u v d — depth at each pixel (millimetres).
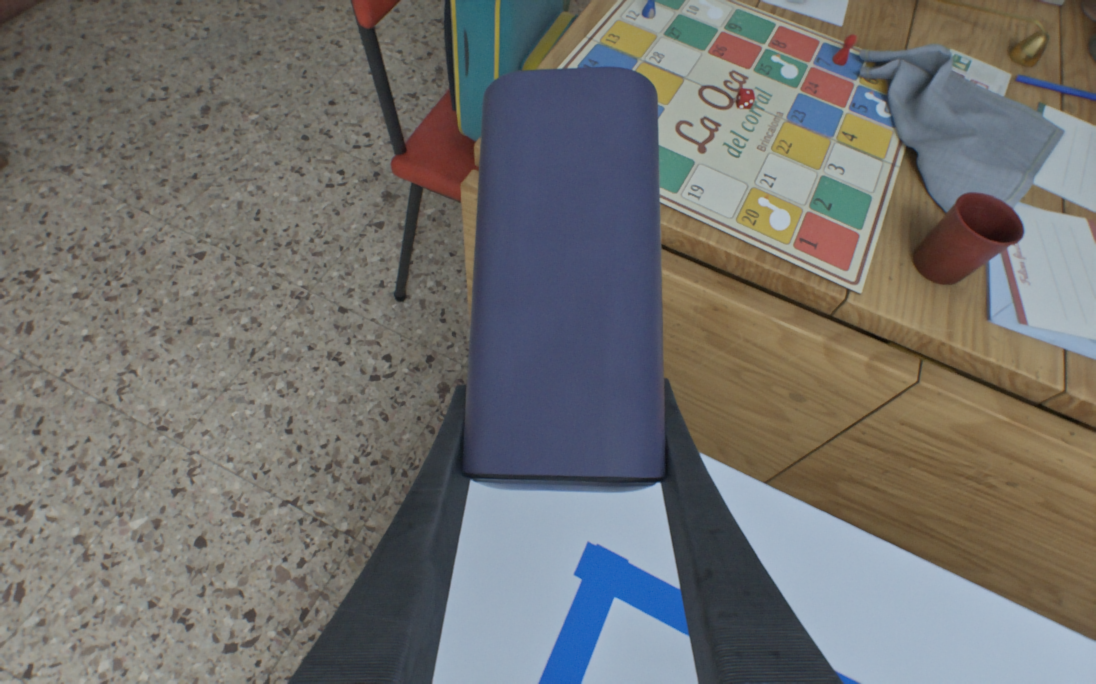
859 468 645
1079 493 518
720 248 515
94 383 1157
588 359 102
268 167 1483
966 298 511
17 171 1401
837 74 656
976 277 525
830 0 738
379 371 1229
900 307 499
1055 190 594
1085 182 605
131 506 1049
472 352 109
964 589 427
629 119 113
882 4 747
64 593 971
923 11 748
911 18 737
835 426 602
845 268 512
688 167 557
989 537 639
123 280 1279
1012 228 475
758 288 577
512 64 807
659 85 616
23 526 1016
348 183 1482
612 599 400
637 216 109
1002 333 495
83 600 969
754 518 438
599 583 404
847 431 600
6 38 1629
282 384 1194
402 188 1491
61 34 1659
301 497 1085
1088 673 406
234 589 999
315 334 1258
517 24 763
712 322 556
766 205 541
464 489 112
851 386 540
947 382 499
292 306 1287
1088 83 701
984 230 499
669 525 105
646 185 112
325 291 1315
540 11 845
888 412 546
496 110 117
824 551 431
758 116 605
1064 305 509
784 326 516
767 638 72
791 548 430
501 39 760
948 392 494
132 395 1152
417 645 78
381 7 740
